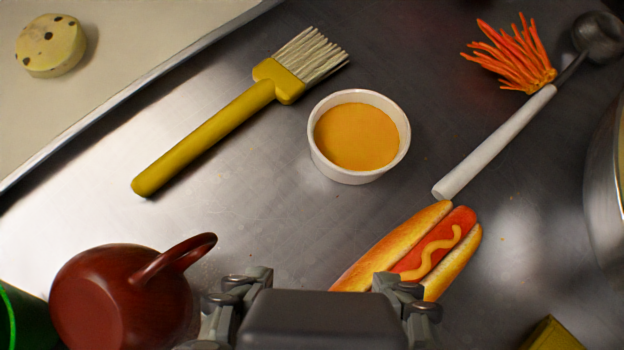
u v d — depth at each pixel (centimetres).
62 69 38.0
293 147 38.3
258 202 36.6
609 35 44.5
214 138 36.5
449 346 33.8
